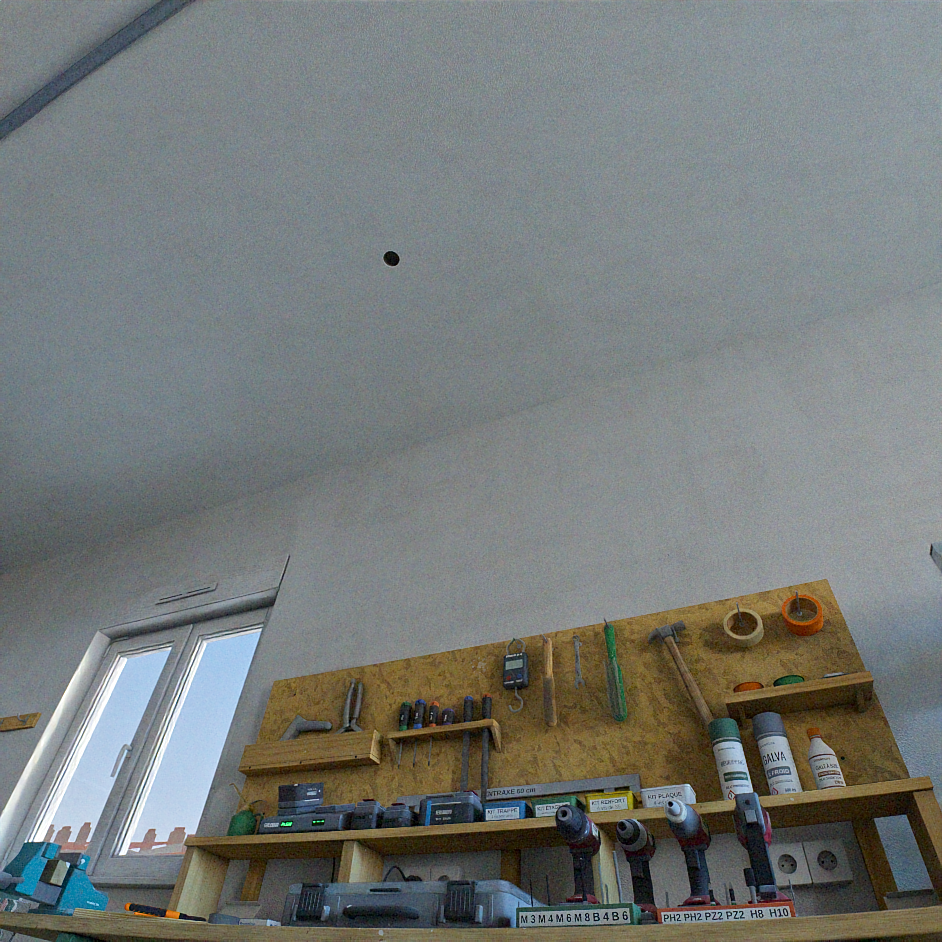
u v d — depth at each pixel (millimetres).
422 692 1903
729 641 1601
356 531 2694
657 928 750
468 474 2639
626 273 2300
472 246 2262
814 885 1194
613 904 827
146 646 2909
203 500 3365
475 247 2264
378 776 1760
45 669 2992
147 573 3211
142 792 2292
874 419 1940
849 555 1666
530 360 2602
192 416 2932
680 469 2151
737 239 2179
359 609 2346
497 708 1755
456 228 2217
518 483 2463
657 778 1442
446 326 2509
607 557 2022
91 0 1753
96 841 2164
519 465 2537
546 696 1654
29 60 1873
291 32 1803
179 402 2874
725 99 1864
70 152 2080
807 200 2063
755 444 2084
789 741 1373
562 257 2271
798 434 2033
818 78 1801
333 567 2588
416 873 1527
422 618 2180
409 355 2619
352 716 1950
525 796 1535
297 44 1826
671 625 1630
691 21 1725
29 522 3609
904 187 2004
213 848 1667
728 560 1822
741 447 2101
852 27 1698
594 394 2654
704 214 2124
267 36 1813
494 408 2796
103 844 2157
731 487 2003
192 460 3146
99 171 2125
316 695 2074
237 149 2056
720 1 1684
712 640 1623
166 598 2923
